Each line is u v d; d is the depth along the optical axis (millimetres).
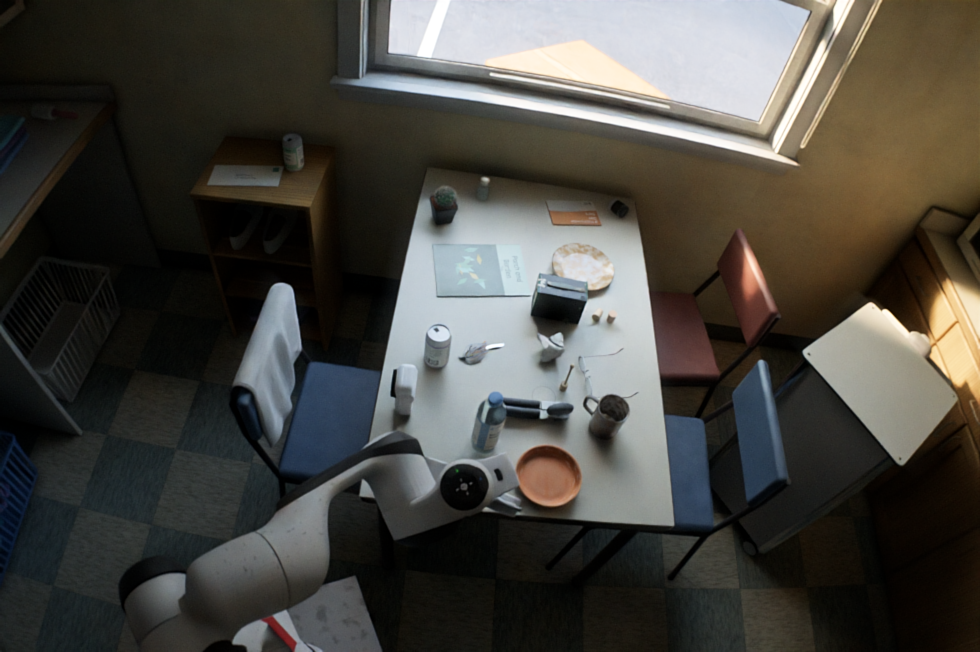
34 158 1594
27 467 1794
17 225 1431
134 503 1863
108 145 1972
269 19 1644
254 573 649
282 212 2028
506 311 1701
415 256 1777
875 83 1685
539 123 1914
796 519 1839
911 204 2055
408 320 1628
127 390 2123
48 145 1640
